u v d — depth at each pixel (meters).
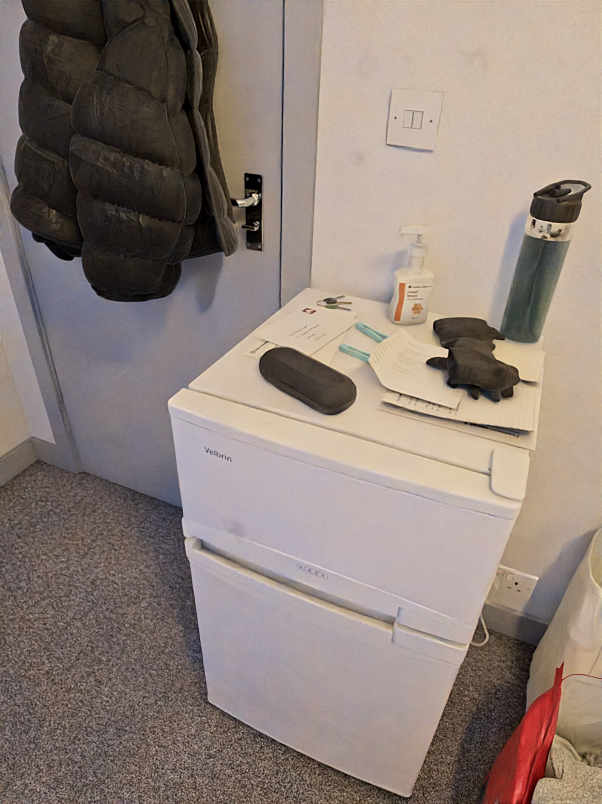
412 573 0.688
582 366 0.971
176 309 1.294
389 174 0.936
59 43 0.782
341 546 0.711
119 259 0.908
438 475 0.618
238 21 0.906
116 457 1.715
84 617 1.380
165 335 1.353
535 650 1.304
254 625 0.908
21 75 1.133
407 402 0.737
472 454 0.656
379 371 0.759
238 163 1.040
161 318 1.329
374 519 0.661
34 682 1.233
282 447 0.659
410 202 0.946
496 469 0.619
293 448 0.653
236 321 1.240
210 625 0.983
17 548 1.557
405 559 0.679
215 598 0.923
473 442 0.677
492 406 0.740
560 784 0.779
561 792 0.770
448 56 0.810
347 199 0.988
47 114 0.822
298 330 0.908
